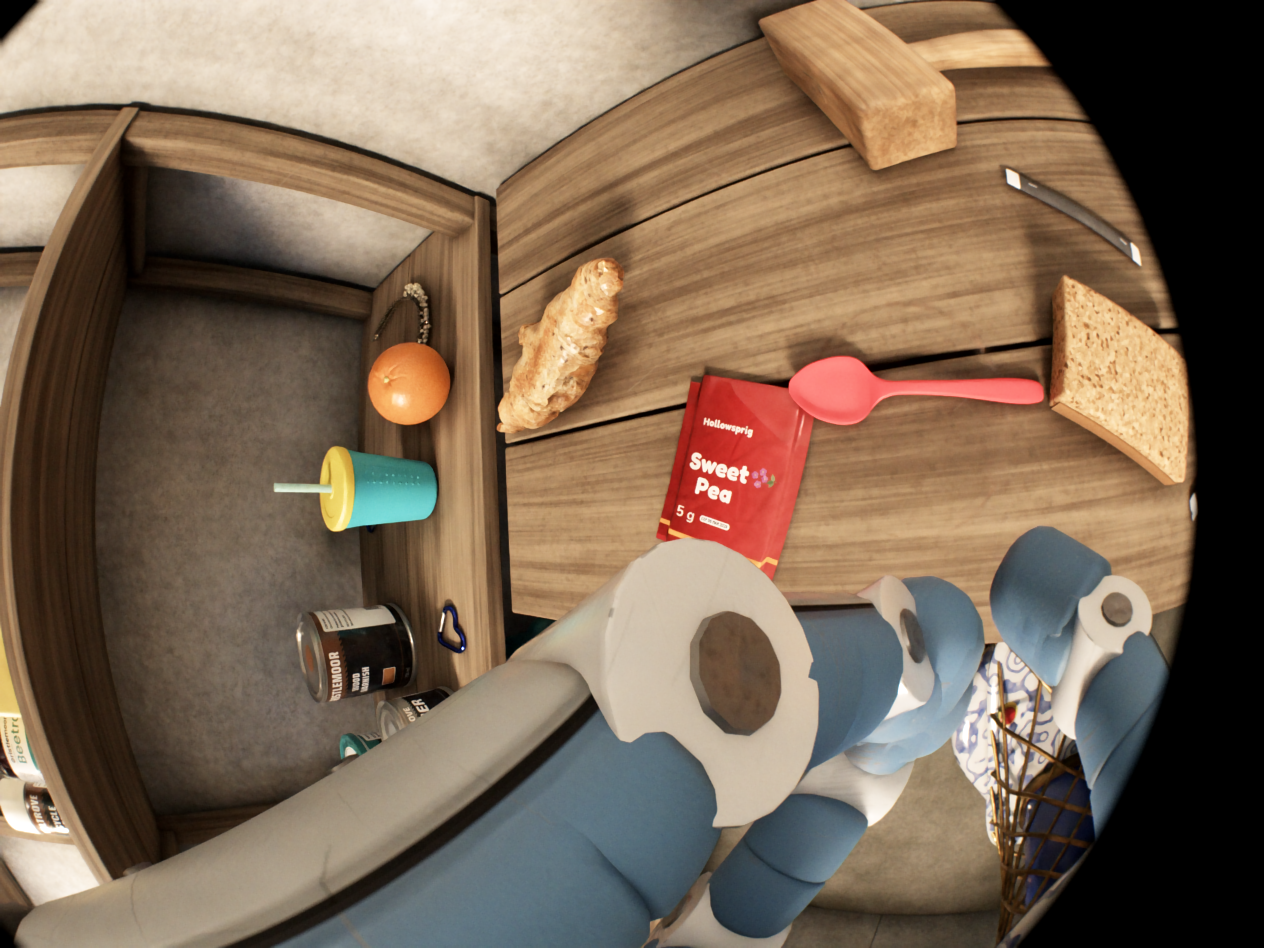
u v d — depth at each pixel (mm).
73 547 265
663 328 267
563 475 331
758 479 216
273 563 529
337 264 541
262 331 536
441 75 252
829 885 600
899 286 150
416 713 376
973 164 88
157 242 373
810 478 197
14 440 138
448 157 363
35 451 174
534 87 273
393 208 377
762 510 214
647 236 272
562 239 334
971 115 72
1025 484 101
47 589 187
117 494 388
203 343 475
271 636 513
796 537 202
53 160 131
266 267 510
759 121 192
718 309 237
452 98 281
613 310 248
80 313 227
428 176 390
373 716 594
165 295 431
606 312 245
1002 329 105
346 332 627
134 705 359
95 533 361
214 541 476
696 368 250
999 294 102
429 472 437
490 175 398
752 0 136
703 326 245
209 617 458
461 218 408
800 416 199
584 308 246
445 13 183
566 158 329
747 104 195
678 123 240
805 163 177
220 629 466
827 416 182
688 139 236
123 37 82
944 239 122
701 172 233
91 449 333
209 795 396
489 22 197
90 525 332
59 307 176
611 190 293
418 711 379
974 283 113
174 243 390
